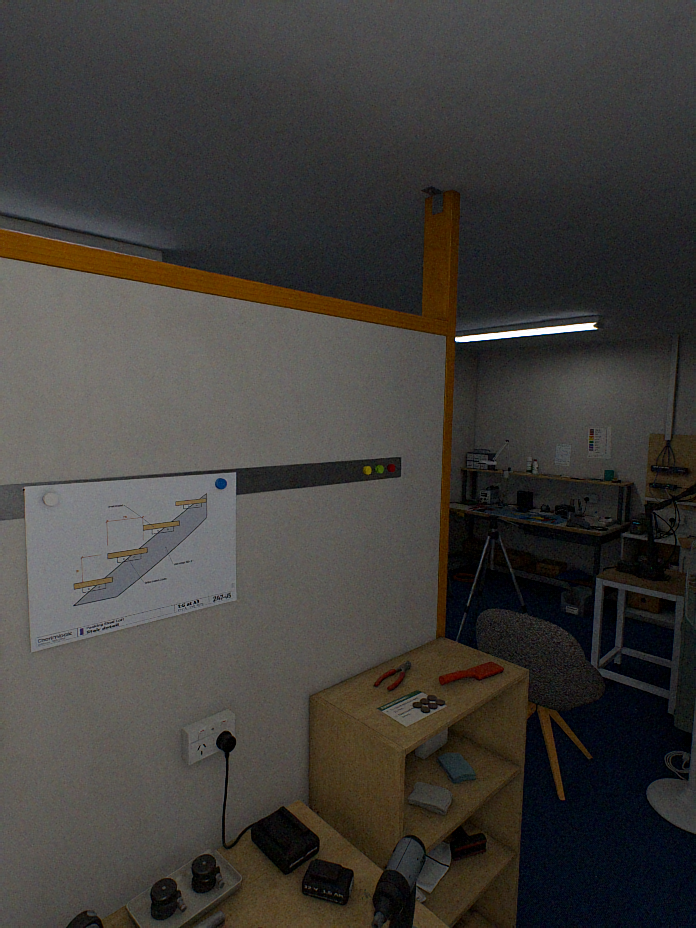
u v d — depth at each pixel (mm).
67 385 970
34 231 2031
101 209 1888
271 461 1292
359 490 1506
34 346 929
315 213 1894
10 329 903
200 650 1203
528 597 5079
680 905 1905
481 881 1549
